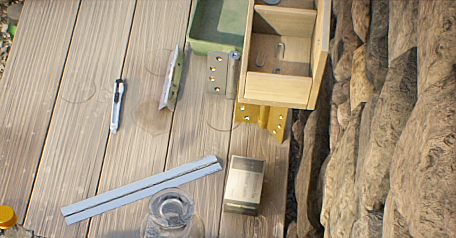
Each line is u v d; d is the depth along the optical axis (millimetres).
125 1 1604
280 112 1369
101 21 1574
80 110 1459
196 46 1504
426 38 812
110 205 1353
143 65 1520
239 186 1328
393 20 1035
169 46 1547
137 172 1392
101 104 1468
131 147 1420
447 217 605
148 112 1462
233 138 1437
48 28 1560
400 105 869
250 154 1419
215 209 1357
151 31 1565
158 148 1420
